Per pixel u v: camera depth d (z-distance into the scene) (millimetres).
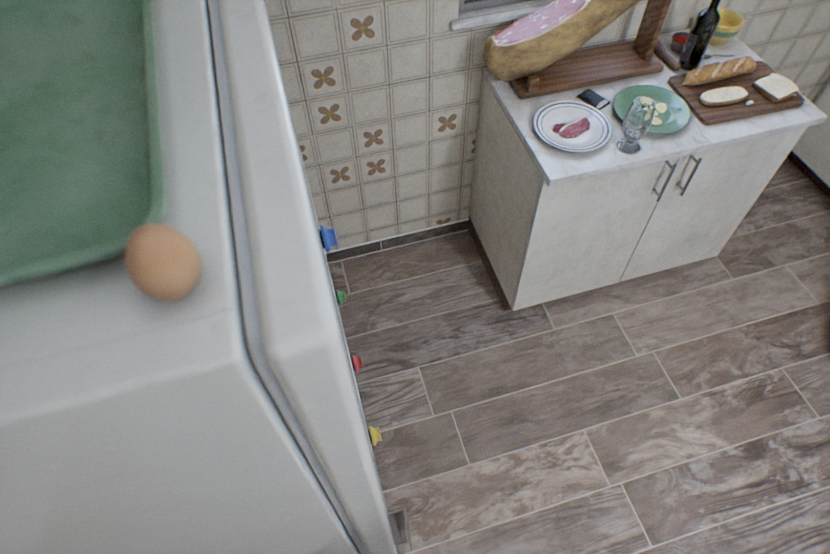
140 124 472
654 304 2449
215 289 374
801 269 2552
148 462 419
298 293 376
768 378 2235
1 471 366
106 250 360
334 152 2110
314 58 1782
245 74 525
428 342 2352
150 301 369
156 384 339
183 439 406
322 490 627
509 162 1952
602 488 1993
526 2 1875
